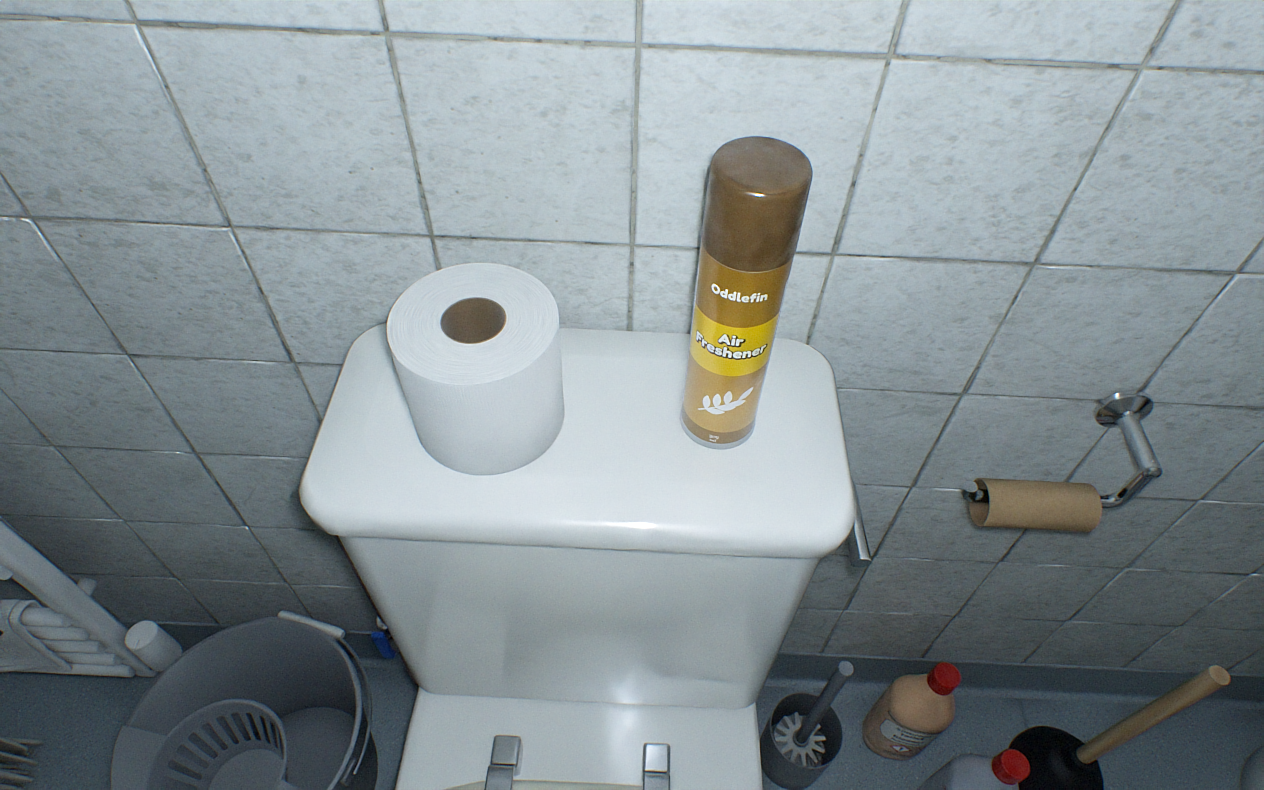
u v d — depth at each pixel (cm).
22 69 50.0
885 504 85.1
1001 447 76.3
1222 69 46.8
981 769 98.4
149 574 106.2
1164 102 48.4
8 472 87.5
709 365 50.3
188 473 86.1
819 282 60.9
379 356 61.6
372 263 61.3
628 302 63.5
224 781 101.3
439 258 60.6
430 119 51.4
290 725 120.1
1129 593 98.8
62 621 94.4
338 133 52.5
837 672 91.7
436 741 80.5
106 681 124.0
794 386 60.6
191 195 57.0
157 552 101.0
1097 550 90.8
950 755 119.7
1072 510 69.0
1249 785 115.5
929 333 64.7
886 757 118.8
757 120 50.5
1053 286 60.2
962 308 62.4
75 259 62.3
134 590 110.4
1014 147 51.2
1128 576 95.4
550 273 61.3
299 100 50.8
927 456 78.3
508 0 45.3
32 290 65.2
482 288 52.4
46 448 83.5
